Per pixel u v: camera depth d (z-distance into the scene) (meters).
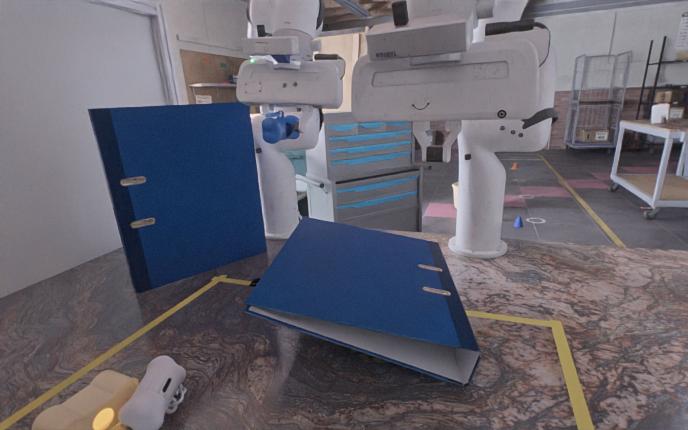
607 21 6.759
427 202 4.199
